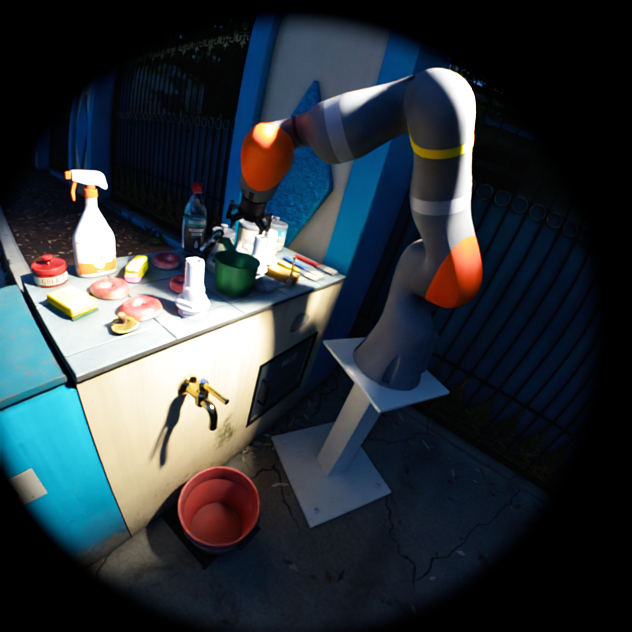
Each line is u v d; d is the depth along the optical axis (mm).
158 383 619
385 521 1111
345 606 815
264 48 1052
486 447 1430
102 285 654
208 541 908
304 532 1016
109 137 2428
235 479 960
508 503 1271
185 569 821
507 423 1332
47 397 423
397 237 1440
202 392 654
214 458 1061
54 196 2685
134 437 639
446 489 1297
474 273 640
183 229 898
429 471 1374
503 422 1344
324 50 958
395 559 982
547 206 4333
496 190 1091
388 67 818
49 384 415
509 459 1365
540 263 1081
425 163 501
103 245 682
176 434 775
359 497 1173
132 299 623
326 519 1065
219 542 914
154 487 818
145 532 884
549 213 1000
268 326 881
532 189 4406
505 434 1349
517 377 1271
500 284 1210
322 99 1040
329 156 573
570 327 1067
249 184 692
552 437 1220
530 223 1061
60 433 467
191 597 753
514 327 1222
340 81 973
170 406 693
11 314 528
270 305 807
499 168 4640
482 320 1305
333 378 1840
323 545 988
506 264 1170
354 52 899
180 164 1958
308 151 1124
